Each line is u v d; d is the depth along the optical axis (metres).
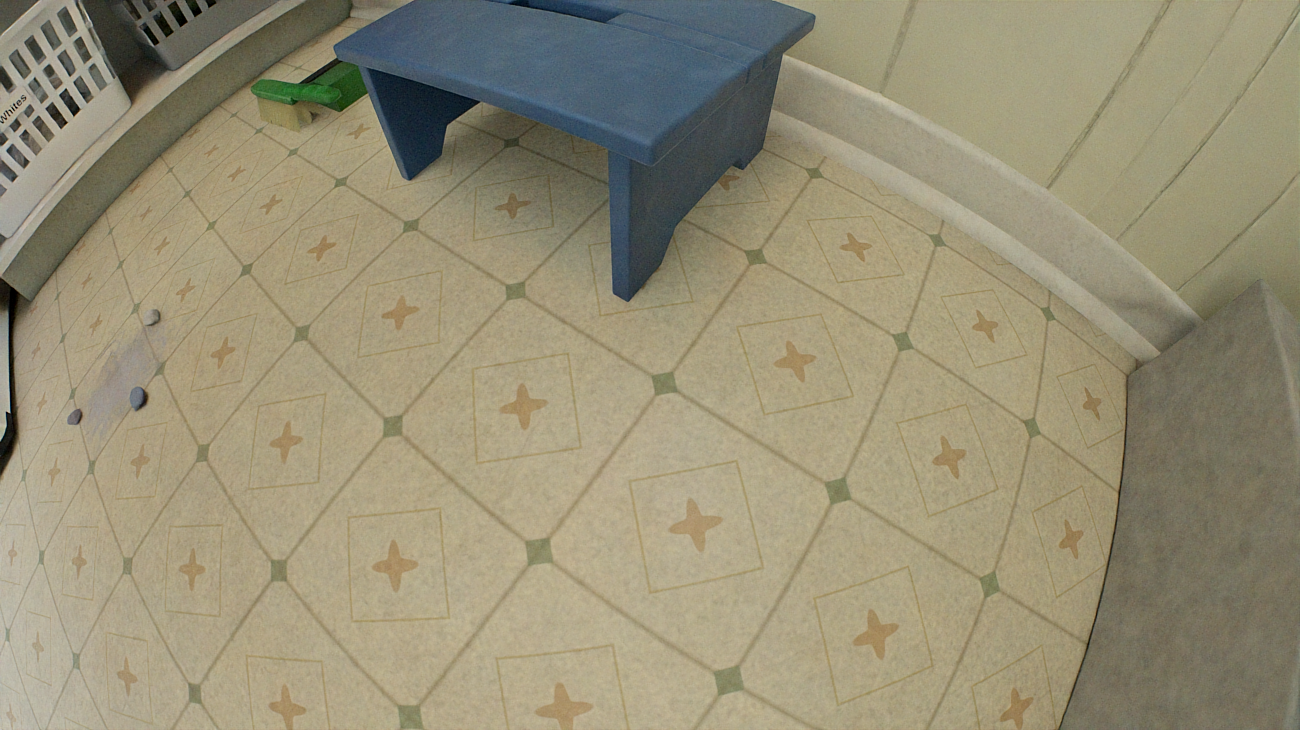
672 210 0.364
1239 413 0.182
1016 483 0.314
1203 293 0.278
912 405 0.349
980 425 0.339
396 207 0.452
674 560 0.299
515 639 0.273
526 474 0.326
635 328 0.381
